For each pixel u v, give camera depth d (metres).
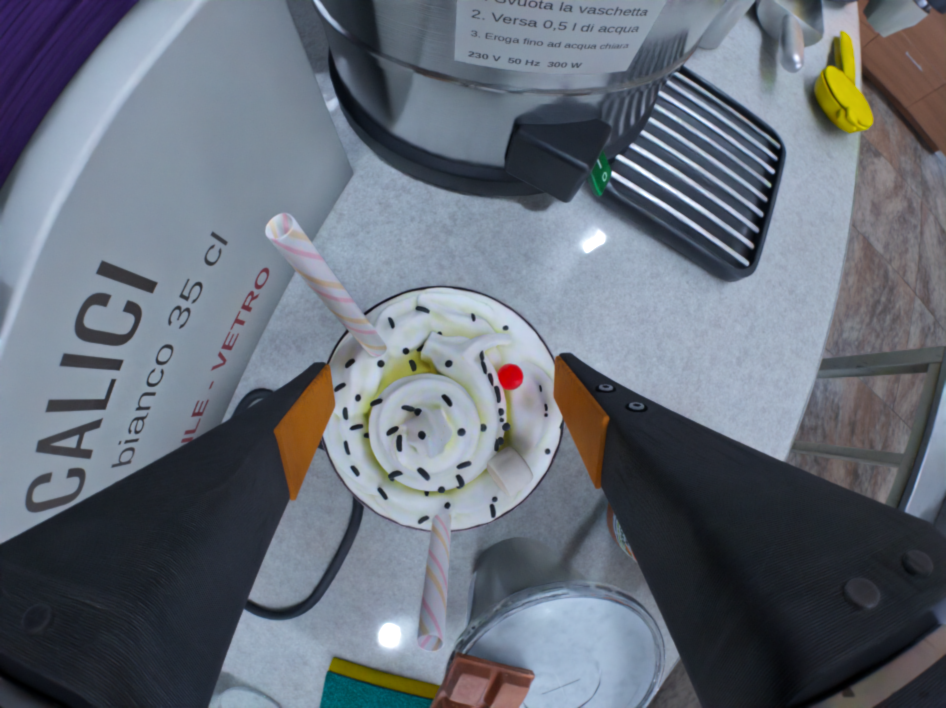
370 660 0.269
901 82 1.300
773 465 0.057
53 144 0.087
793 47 0.270
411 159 0.261
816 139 0.318
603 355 0.291
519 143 0.214
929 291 1.444
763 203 0.290
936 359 0.418
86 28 0.080
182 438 0.225
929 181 1.501
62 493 0.130
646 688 0.160
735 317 0.299
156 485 0.055
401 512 0.120
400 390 0.109
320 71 0.293
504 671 0.150
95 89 0.088
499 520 0.281
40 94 0.079
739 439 0.294
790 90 0.321
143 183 0.118
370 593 0.273
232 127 0.147
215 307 0.205
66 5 0.067
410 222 0.289
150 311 0.155
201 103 0.123
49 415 0.114
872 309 1.401
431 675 0.271
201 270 0.179
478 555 0.279
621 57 0.156
